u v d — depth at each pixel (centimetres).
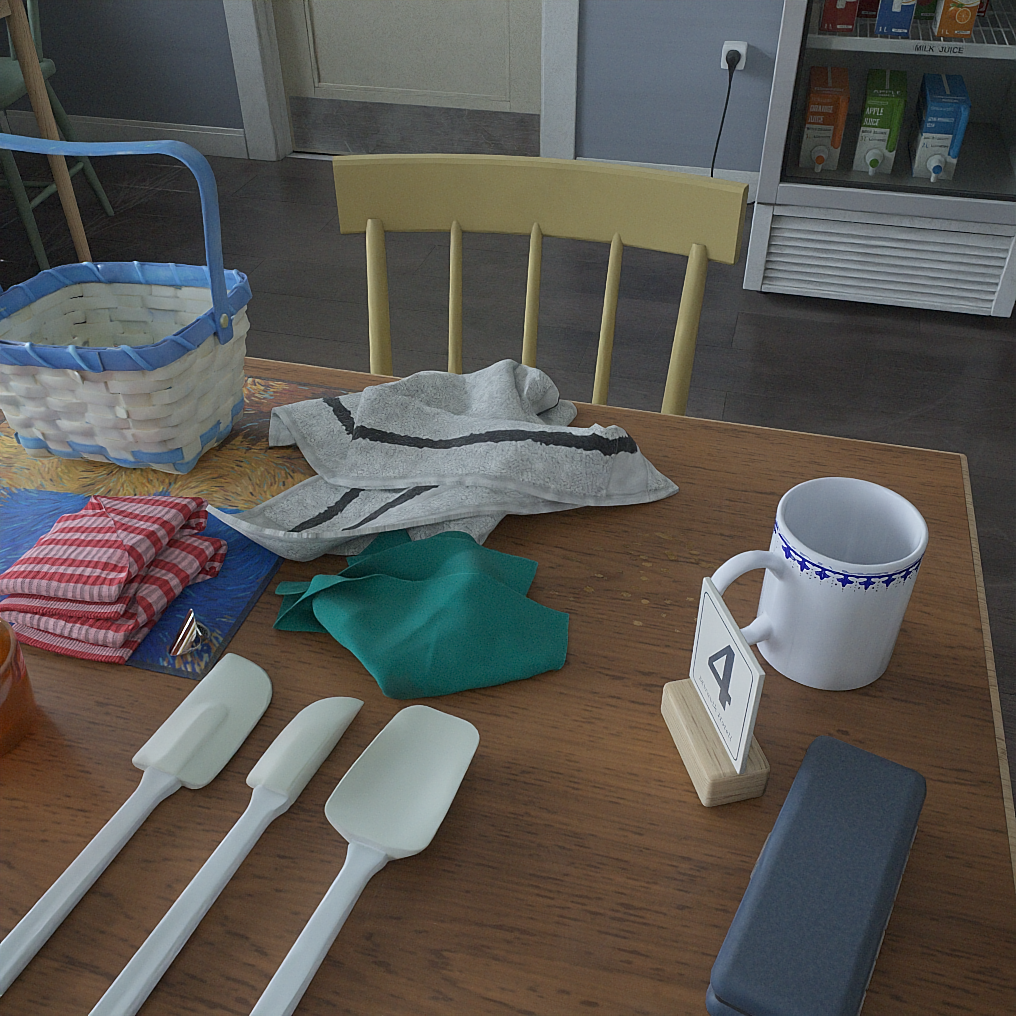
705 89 292.0
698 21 281.7
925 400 220.8
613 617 65.2
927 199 226.9
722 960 43.8
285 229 296.5
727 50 280.3
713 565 68.9
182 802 54.6
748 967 43.4
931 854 51.7
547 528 72.3
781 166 231.1
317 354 239.5
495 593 63.5
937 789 54.7
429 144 332.0
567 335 245.2
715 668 53.4
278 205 310.8
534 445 71.4
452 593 63.1
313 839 52.8
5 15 232.5
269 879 51.0
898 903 49.6
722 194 94.1
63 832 53.3
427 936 48.5
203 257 282.3
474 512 68.2
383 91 325.8
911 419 215.1
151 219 303.5
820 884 46.4
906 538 58.9
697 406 220.0
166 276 80.6
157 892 50.5
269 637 64.2
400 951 48.0
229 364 76.9
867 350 237.8
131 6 322.6
